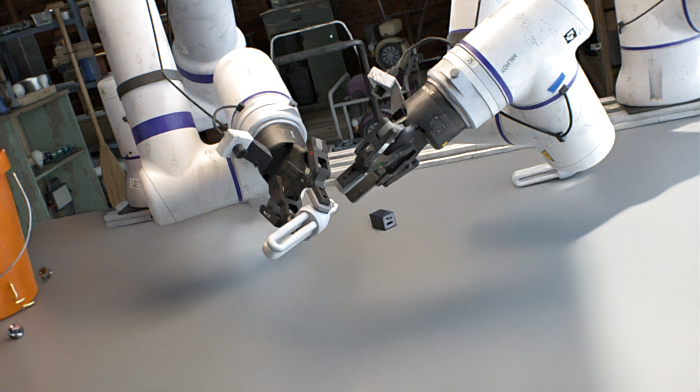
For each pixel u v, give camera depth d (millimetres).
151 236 1634
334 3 6621
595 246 1079
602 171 1346
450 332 953
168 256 1485
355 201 997
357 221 1411
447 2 6762
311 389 908
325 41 6555
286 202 1017
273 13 6530
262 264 1324
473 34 944
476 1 1090
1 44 5064
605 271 1003
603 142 1024
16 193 4208
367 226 1374
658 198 1180
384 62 5321
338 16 6688
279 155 1045
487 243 1178
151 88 1187
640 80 1511
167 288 1327
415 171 1610
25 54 7442
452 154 1605
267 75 1141
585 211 1201
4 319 1379
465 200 1376
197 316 1186
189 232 1595
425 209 1383
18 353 1220
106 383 1050
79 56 4514
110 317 1267
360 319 1045
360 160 937
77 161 4734
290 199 1026
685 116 1509
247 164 1200
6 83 4132
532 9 919
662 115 1518
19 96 4275
